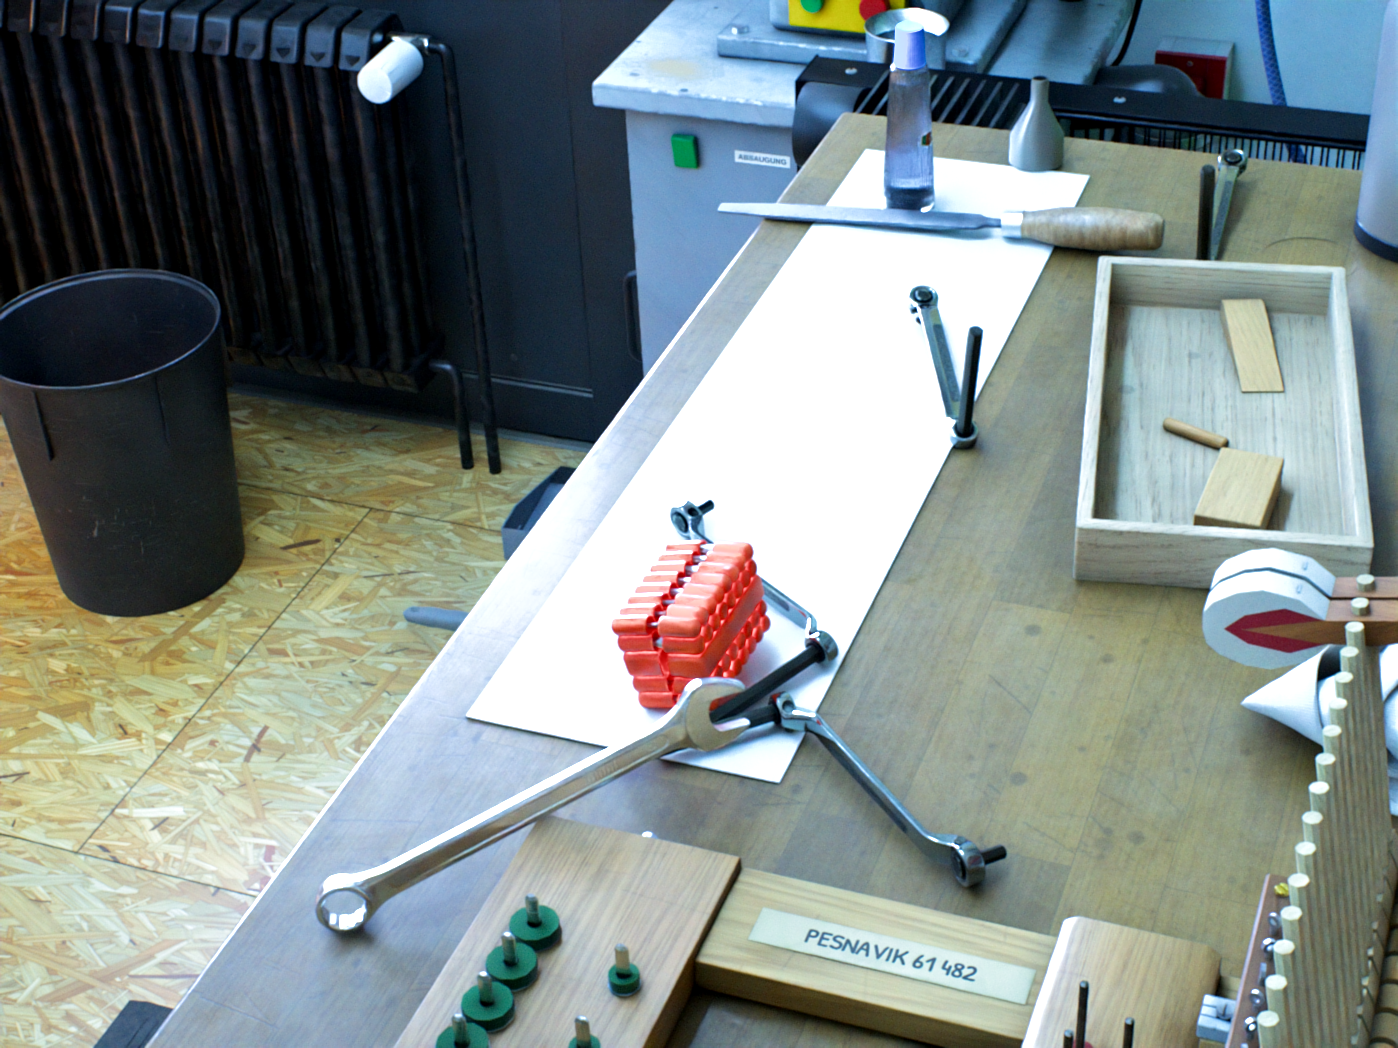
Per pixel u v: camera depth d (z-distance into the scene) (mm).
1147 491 1245
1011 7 2200
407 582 2753
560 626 1170
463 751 1093
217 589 2753
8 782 2474
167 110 2747
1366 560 1148
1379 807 739
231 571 2769
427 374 2888
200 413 2614
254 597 2741
